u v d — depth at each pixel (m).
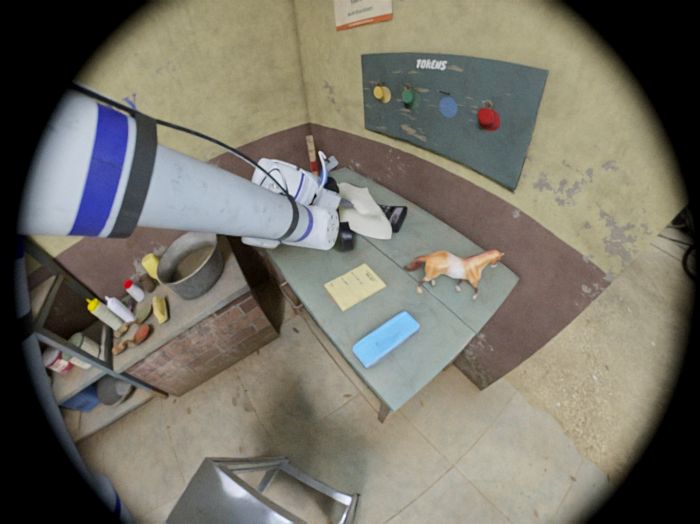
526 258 0.565
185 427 0.957
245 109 0.888
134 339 0.757
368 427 1.008
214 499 0.337
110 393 0.888
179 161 0.174
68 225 0.091
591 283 0.404
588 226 0.364
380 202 0.873
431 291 0.602
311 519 0.692
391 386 0.453
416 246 0.711
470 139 0.511
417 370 0.471
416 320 0.551
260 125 0.992
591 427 0.764
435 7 0.339
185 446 0.882
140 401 0.922
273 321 1.440
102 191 0.100
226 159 0.994
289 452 0.923
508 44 0.292
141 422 0.929
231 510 0.325
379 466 0.868
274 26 0.674
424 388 1.119
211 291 0.952
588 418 0.802
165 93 0.610
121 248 0.832
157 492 0.683
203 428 0.968
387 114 0.686
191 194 0.194
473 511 0.653
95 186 0.094
